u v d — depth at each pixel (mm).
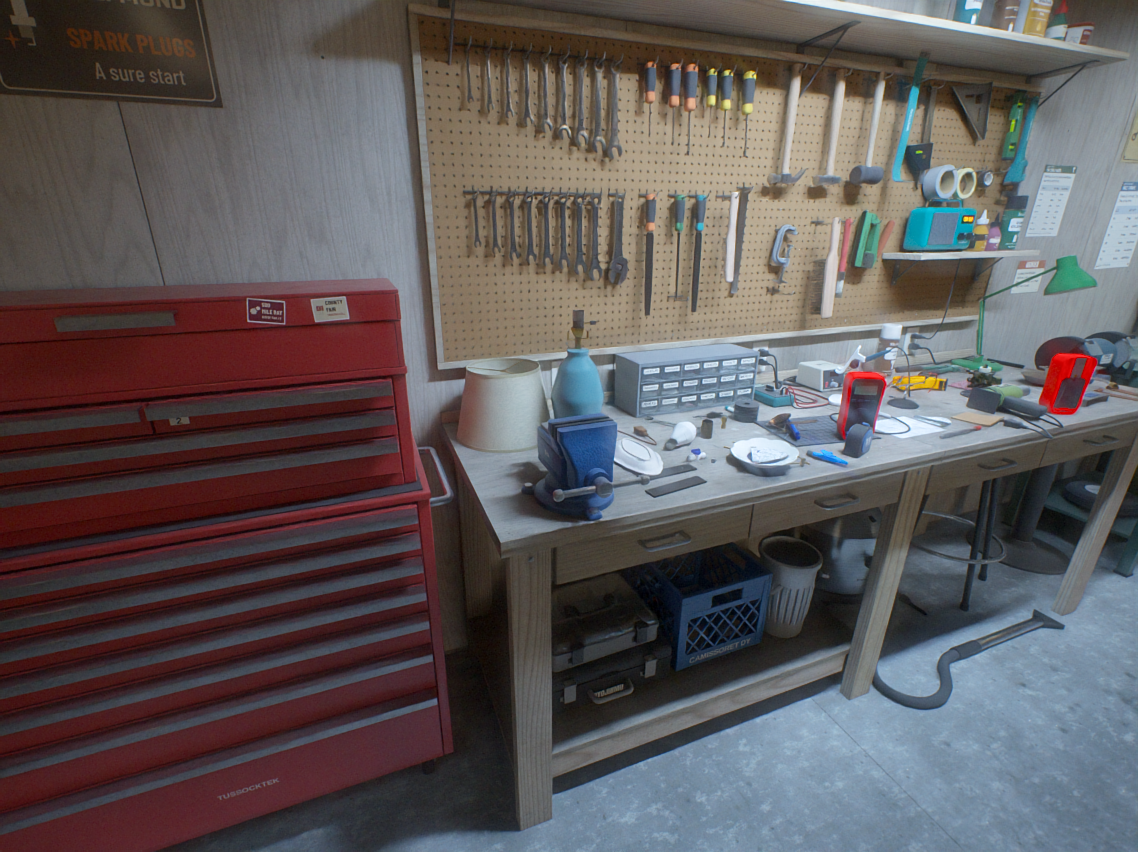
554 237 1482
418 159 1321
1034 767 1446
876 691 1691
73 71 1054
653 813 1341
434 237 1371
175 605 983
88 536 942
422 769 1459
